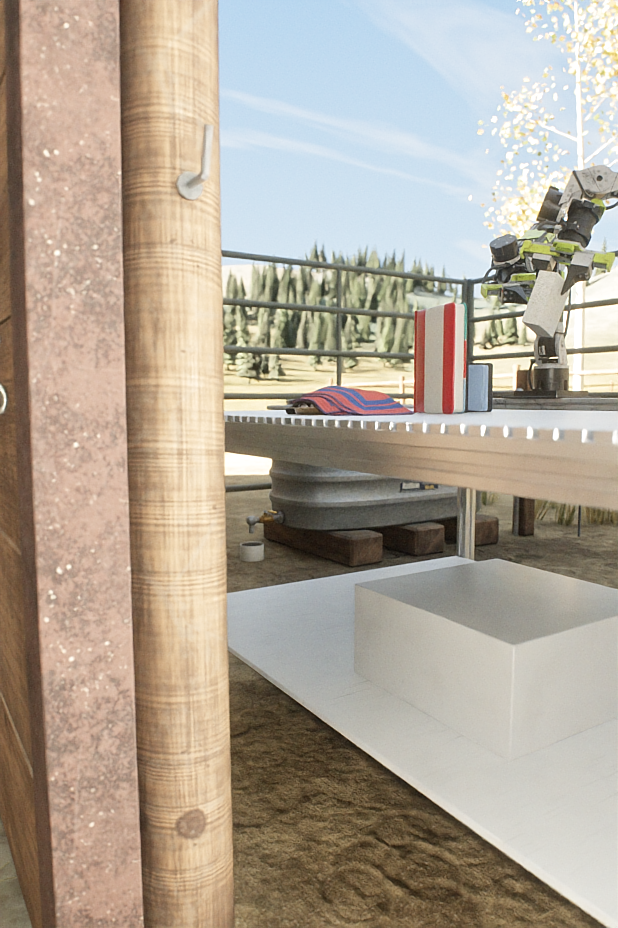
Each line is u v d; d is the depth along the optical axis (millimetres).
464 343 1223
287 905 989
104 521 739
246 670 1881
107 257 719
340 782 1320
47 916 790
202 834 849
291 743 1474
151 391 792
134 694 842
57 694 725
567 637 1000
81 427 718
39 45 666
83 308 710
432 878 1045
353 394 1188
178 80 765
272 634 1495
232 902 908
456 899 998
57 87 679
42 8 665
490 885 1027
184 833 840
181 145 773
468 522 2207
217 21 814
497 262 1539
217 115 816
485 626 1020
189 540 814
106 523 740
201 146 789
